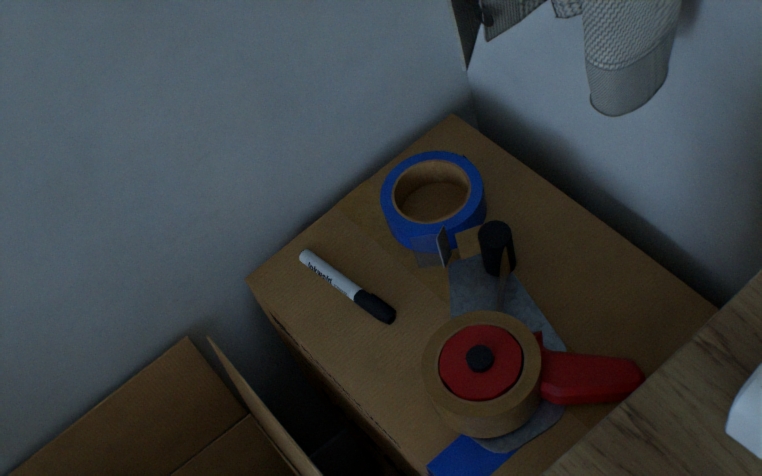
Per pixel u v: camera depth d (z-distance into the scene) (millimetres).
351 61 951
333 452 1413
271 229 1032
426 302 932
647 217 941
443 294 932
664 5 563
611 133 893
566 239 938
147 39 778
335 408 1148
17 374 914
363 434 1091
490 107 1089
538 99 975
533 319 893
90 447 1024
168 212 918
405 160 992
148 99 818
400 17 955
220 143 907
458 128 1048
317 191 1042
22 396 937
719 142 748
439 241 911
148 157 859
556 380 818
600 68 587
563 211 957
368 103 1006
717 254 866
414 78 1028
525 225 958
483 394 801
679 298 873
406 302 937
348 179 1063
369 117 1021
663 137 818
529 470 812
